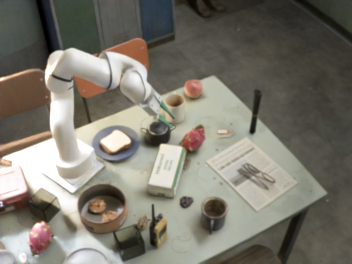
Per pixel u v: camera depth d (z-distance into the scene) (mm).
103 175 1800
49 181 1832
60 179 1812
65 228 1665
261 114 2825
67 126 1638
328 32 3261
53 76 1478
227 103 1934
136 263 1511
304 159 2513
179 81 3187
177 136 1862
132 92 1498
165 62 3358
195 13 3731
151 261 1504
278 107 2835
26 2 3152
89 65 1448
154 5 3245
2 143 3099
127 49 2239
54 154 1807
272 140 1745
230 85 3062
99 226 1587
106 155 1850
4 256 1317
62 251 1600
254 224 1511
